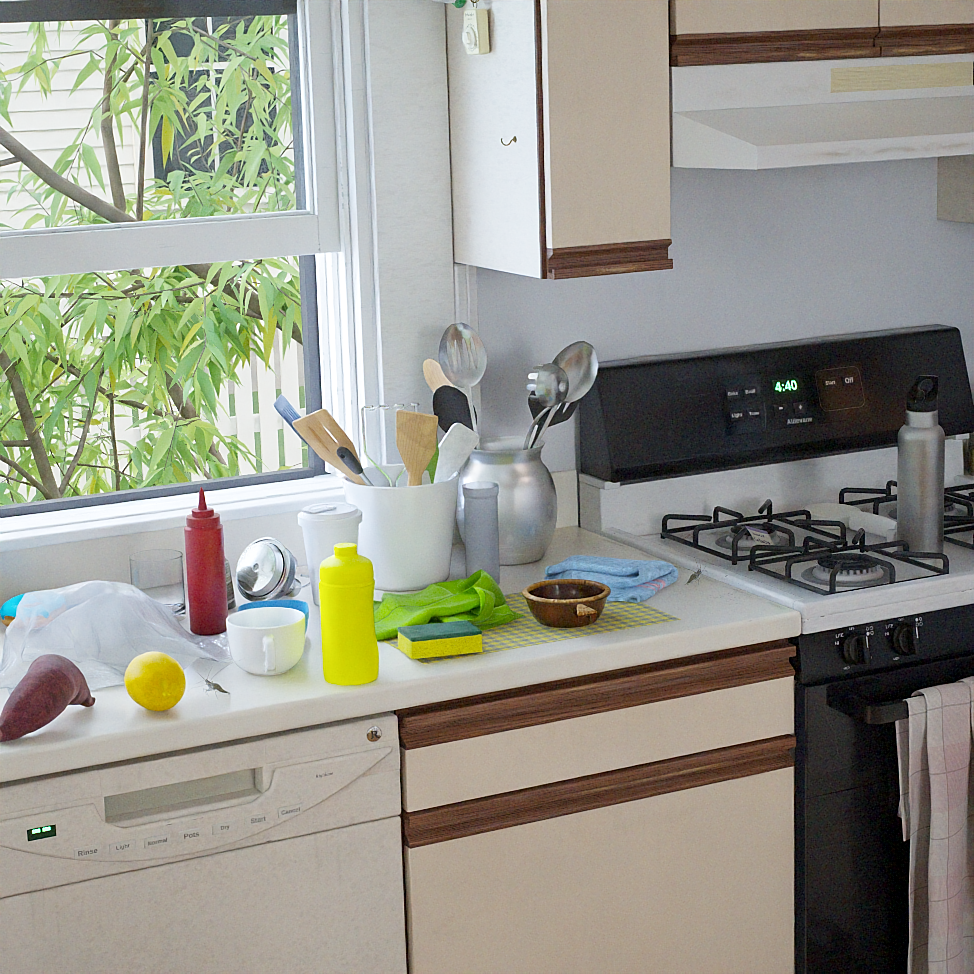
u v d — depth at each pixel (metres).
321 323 3.613
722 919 3.212
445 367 3.464
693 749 3.135
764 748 3.187
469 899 3.006
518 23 3.249
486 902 3.020
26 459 5.736
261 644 2.890
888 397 3.866
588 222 3.275
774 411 3.757
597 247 3.287
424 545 3.311
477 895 3.011
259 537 3.459
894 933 3.343
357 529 3.241
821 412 3.799
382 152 3.443
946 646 3.301
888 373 3.872
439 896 2.983
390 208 3.465
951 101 3.523
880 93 3.480
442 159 3.492
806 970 3.277
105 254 3.334
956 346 3.944
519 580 3.375
